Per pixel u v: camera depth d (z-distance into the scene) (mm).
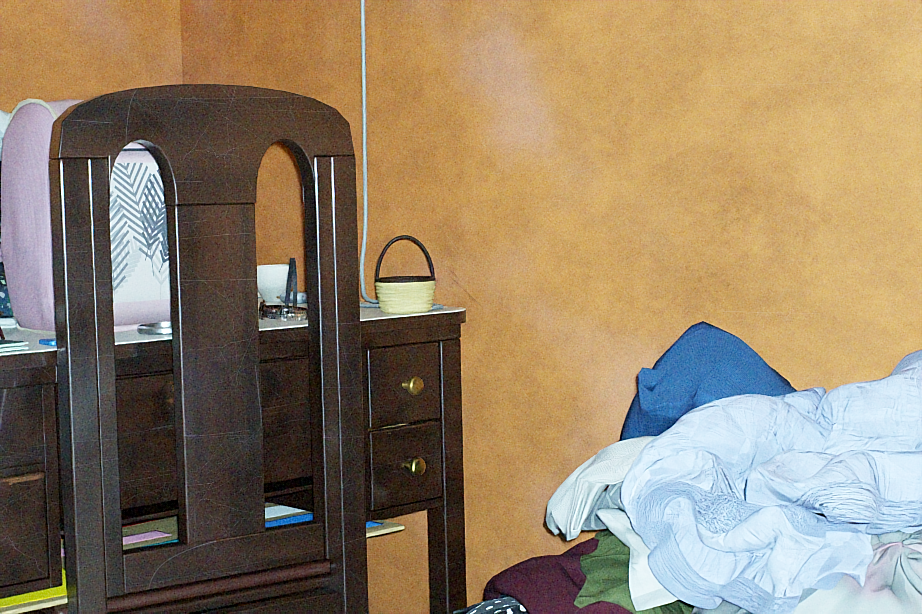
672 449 1563
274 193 2676
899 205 1798
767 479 1465
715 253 1996
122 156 1958
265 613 1902
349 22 2499
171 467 1914
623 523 1701
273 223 2684
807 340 1902
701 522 1496
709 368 1795
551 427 2230
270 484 2075
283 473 2031
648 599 1546
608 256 2129
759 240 1944
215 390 1846
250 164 1854
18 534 1778
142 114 1774
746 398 1579
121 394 1863
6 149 1988
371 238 2495
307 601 1934
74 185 1731
